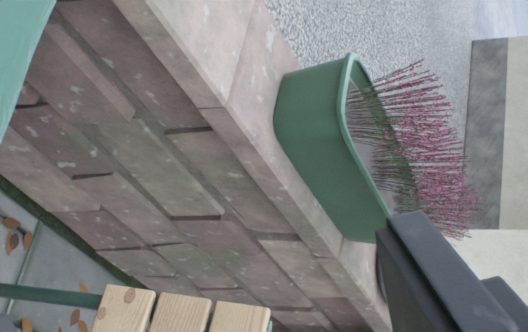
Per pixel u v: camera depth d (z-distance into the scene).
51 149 1.487
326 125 1.245
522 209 6.206
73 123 1.354
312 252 1.603
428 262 0.087
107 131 1.394
